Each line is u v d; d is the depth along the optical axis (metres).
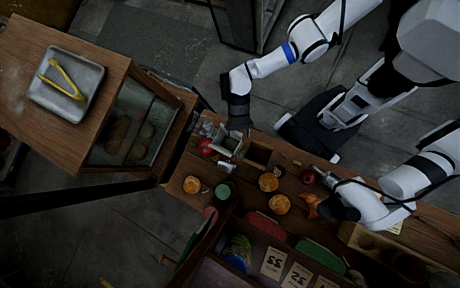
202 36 2.096
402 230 0.802
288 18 1.897
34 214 2.359
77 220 2.201
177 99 0.976
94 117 0.625
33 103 0.698
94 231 2.131
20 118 0.704
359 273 0.792
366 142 1.613
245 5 1.384
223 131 0.919
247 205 0.961
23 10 2.155
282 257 0.581
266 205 0.940
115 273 2.012
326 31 0.555
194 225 1.874
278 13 1.811
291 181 0.926
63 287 2.140
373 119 1.621
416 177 0.430
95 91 0.611
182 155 1.075
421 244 0.782
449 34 0.422
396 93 0.741
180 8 2.211
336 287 0.540
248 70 0.680
